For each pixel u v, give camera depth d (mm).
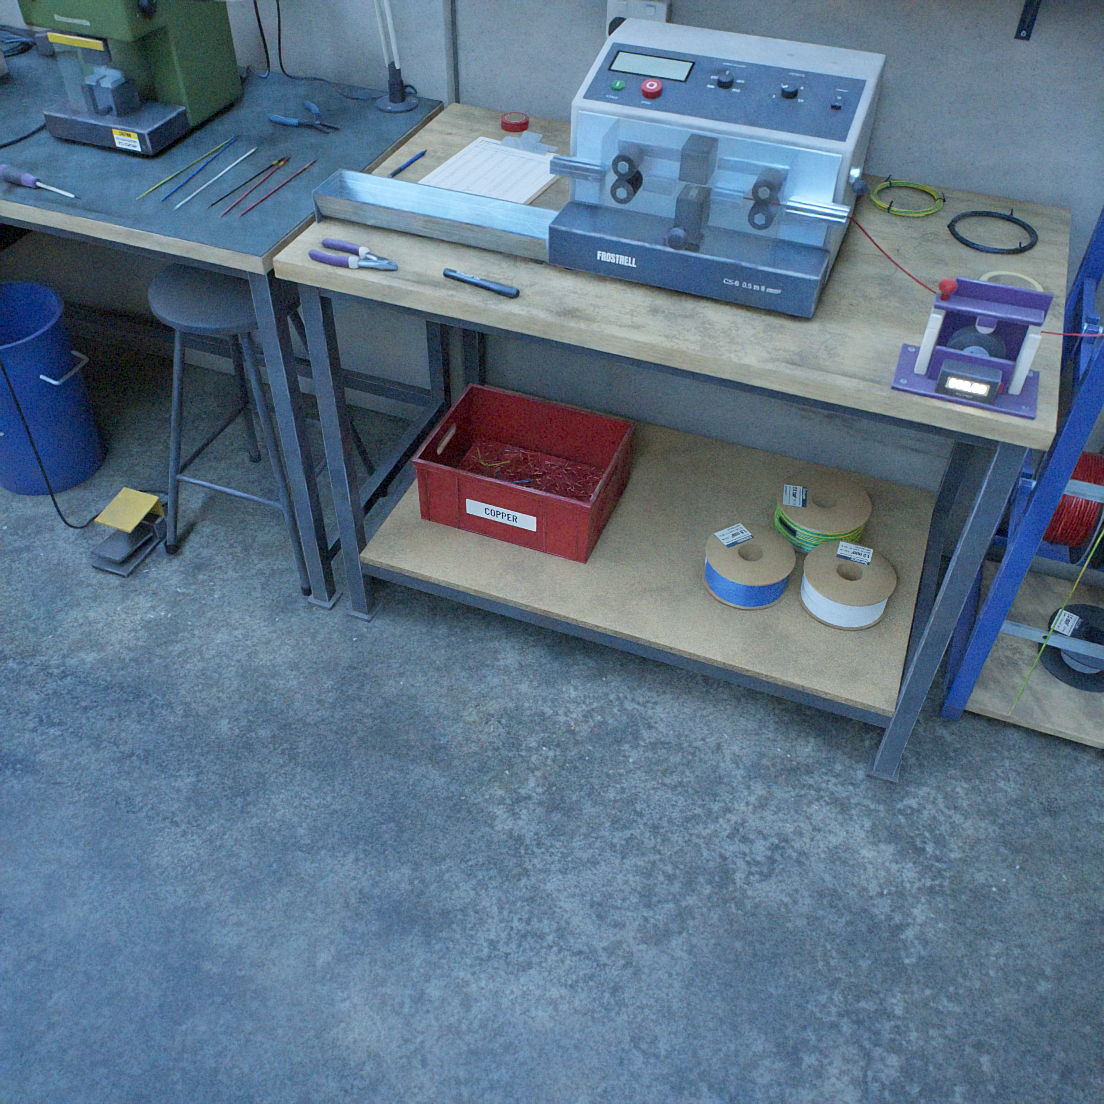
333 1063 1734
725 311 1701
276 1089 1704
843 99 1615
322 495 2728
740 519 2391
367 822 2053
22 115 2195
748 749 2189
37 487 2692
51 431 2605
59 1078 1711
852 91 1632
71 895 1935
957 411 1523
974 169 2003
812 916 1930
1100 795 2124
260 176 2014
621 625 2158
